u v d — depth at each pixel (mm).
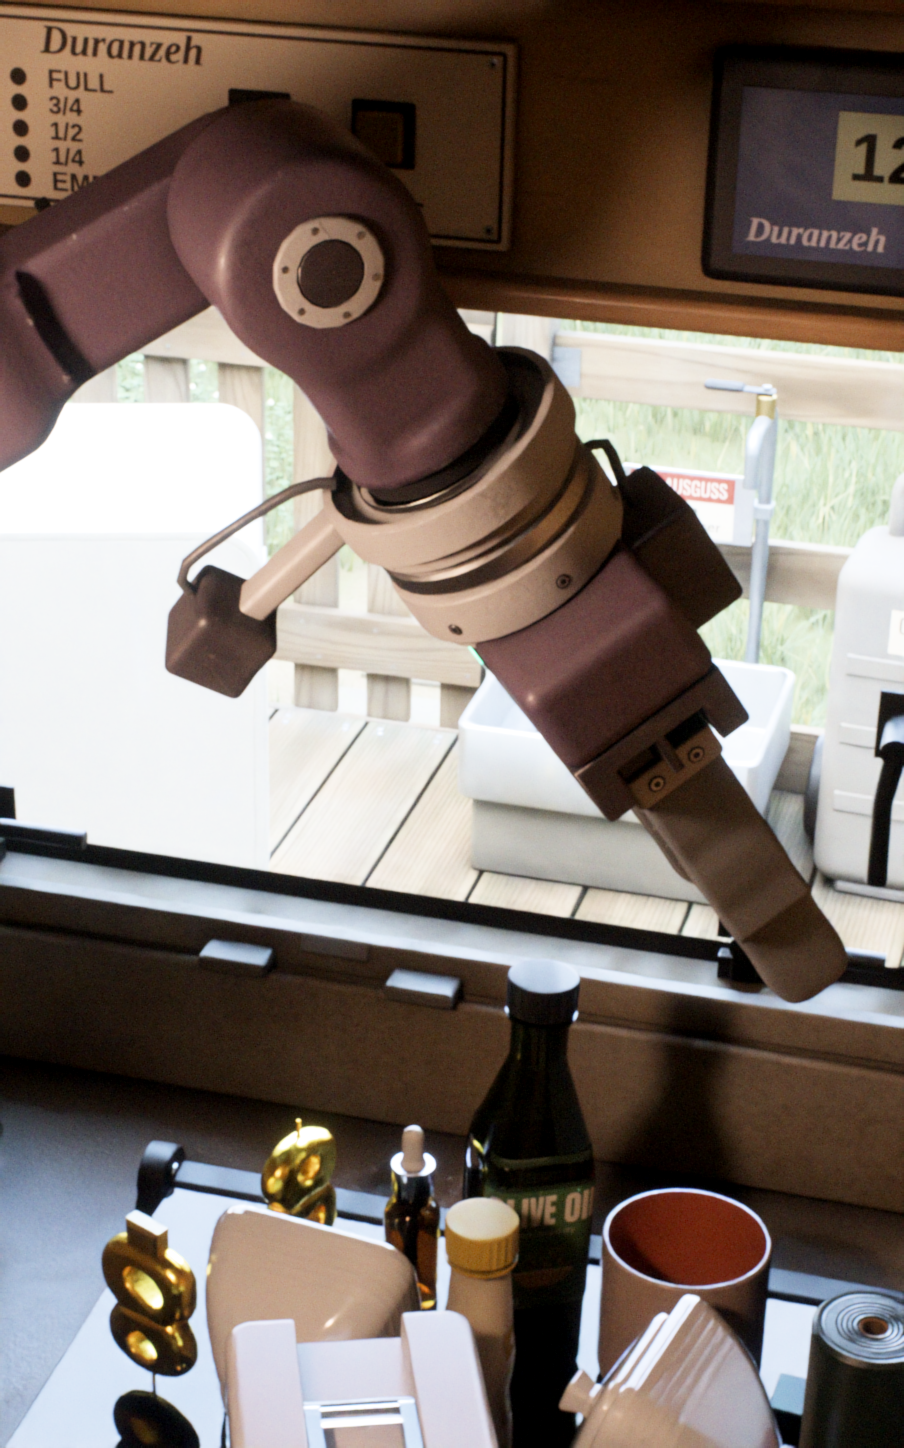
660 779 711
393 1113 1540
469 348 661
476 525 669
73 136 996
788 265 935
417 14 947
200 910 1539
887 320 932
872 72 901
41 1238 1457
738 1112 1476
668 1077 1479
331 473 708
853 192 917
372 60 953
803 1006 1456
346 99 961
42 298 677
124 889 1588
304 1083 1549
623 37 930
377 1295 1205
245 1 962
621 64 934
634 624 674
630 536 713
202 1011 1548
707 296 953
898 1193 1469
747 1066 1462
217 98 975
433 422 665
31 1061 1617
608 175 952
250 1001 1535
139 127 987
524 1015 1218
